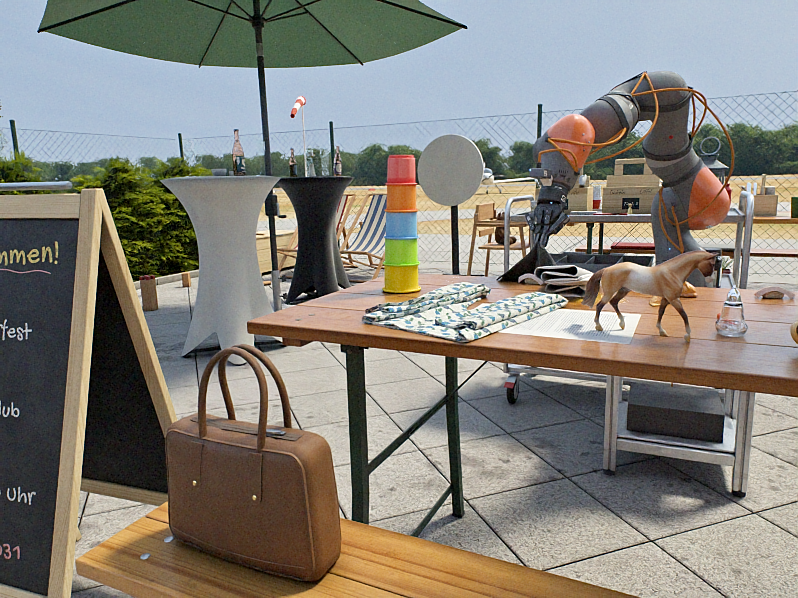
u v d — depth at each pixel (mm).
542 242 1592
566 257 2918
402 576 880
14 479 1226
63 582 1159
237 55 5273
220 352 889
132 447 1521
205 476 899
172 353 3799
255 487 856
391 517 1892
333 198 5048
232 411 965
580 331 1089
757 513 1865
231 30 4922
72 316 1188
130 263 6537
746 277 2264
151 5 4264
